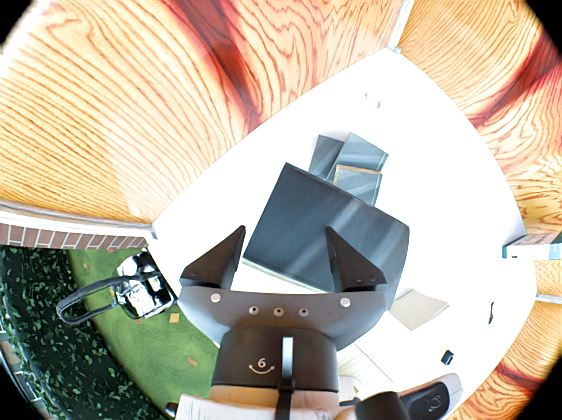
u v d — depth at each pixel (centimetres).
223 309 9.9
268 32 29.9
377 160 43.4
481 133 48.7
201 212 56.0
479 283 42.7
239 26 25.2
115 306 100.2
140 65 20.0
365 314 9.4
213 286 12.4
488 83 31.9
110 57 15.1
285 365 5.7
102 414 47.4
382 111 55.2
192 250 54.6
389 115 54.8
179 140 40.3
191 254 54.5
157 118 31.0
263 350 6.9
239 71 35.2
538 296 28.7
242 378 5.9
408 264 47.9
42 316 67.2
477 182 48.1
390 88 56.2
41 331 55.0
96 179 28.8
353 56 54.5
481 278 42.8
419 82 55.7
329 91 57.9
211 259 14.2
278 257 18.1
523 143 29.4
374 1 31.8
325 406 5.0
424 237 48.4
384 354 44.1
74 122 17.4
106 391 76.7
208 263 13.7
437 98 54.0
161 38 18.7
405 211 50.2
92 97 17.4
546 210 25.0
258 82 41.8
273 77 43.3
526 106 20.5
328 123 56.2
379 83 56.9
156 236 56.3
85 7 5.7
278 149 56.4
